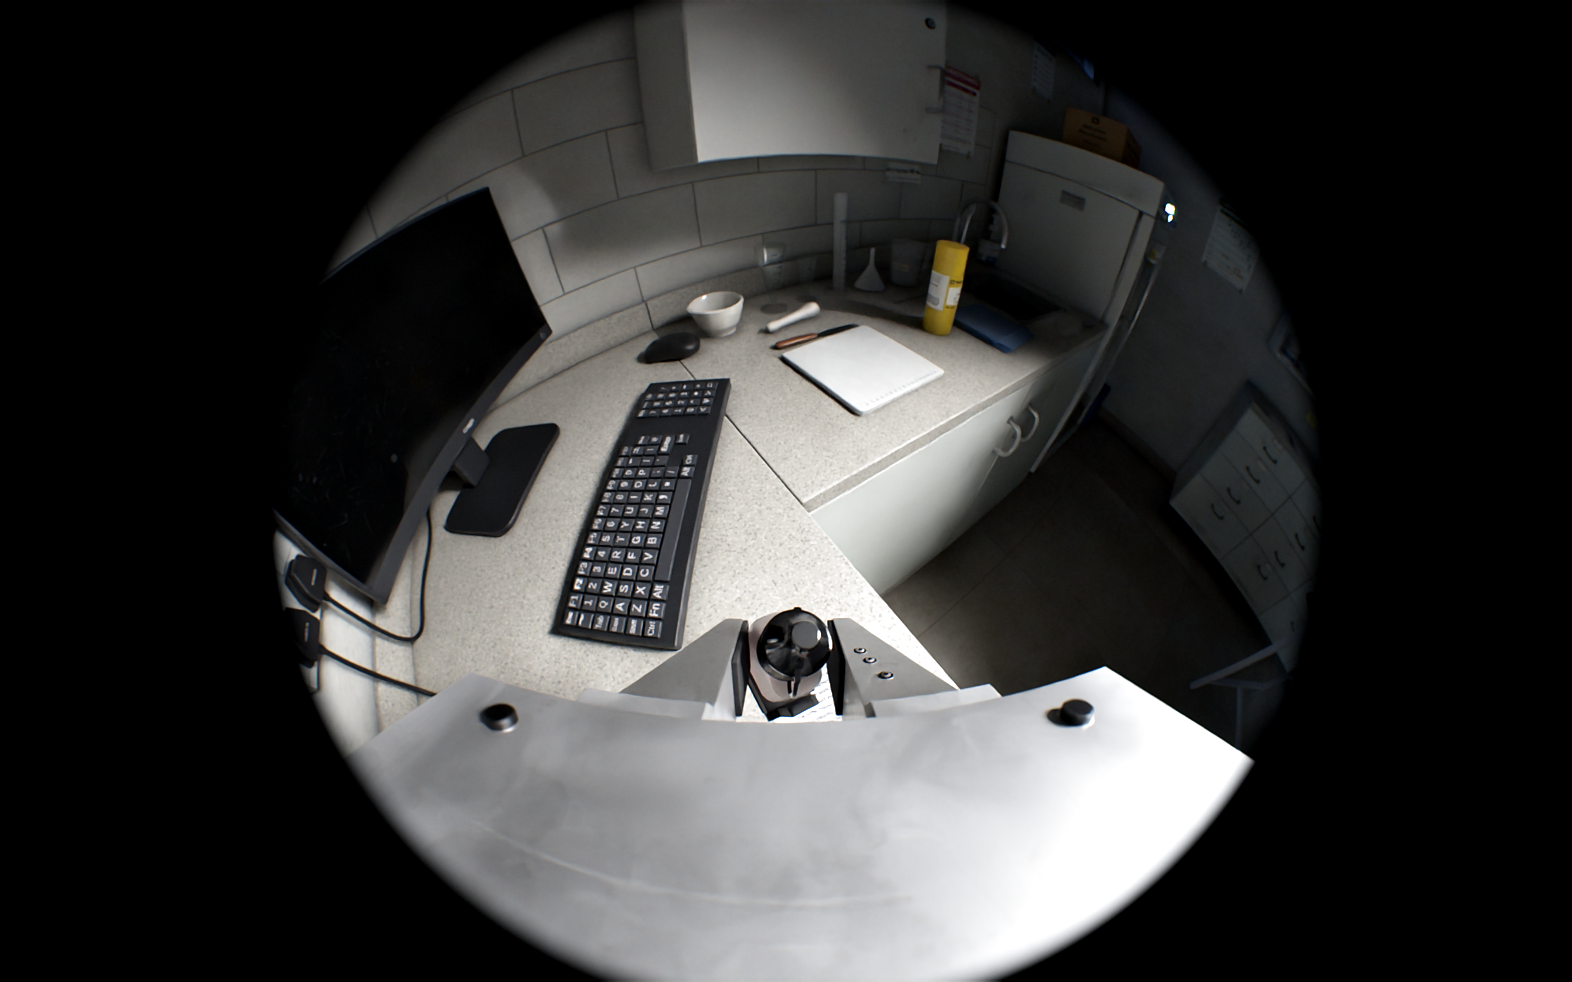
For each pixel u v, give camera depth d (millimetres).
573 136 327
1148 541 1326
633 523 378
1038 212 806
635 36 211
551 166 348
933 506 773
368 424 202
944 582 1290
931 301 618
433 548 378
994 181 858
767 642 104
